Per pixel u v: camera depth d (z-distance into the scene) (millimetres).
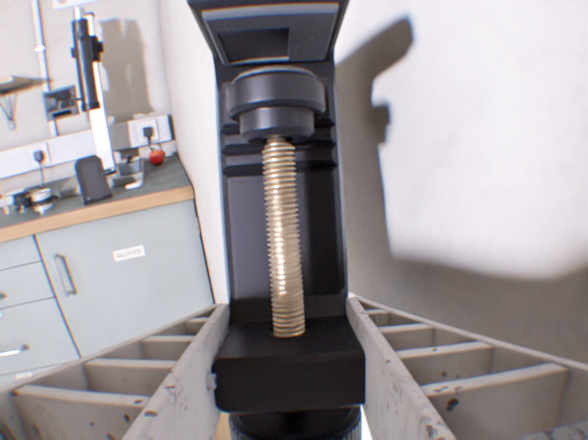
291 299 92
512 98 76
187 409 59
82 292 1038
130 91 1424
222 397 79
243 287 111
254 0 70
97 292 1056
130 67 1390
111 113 1425
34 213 979
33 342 1024
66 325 1053
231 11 71
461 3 81
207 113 521
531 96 71
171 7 801
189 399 61
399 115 119
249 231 109
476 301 102
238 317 107
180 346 77
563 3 56
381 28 115
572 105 62
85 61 1051
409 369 63
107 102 1404
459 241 105
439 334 75
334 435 84
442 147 103
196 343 74
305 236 110
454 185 102
